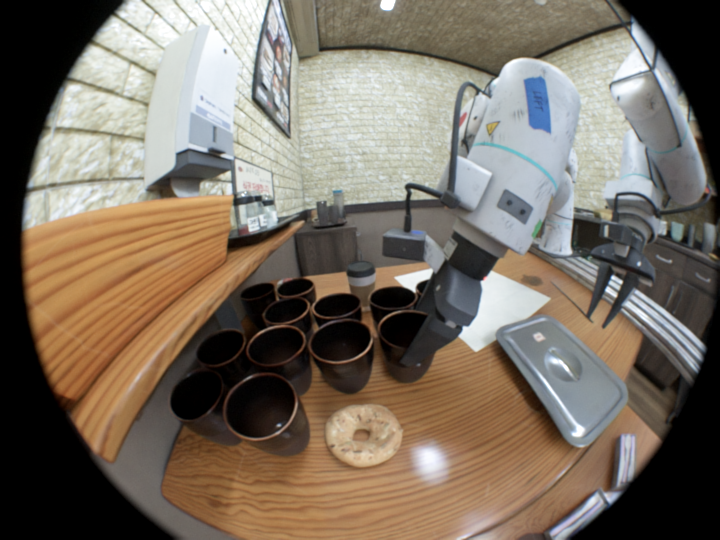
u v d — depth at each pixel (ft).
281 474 0.332
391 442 0.448
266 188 2.428
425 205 5.860
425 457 0.416
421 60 4.490
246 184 1.809
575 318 0.860
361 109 4.827
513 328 0.919
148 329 0.215
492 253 0.506
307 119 4.672
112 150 0.250
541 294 1.263
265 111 2.134
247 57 1.280
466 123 0.628
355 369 0.638
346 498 0.273
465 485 0.265
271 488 0.262
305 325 0.917
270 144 2.567
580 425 0.226
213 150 0.707
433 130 5.296
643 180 0.243
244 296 1.174
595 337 0.621
